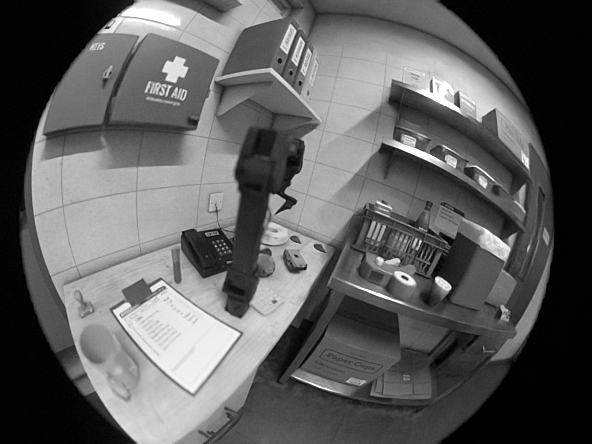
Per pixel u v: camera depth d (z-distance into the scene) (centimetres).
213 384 22.3
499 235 50.0
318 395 70.2
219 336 34.6
